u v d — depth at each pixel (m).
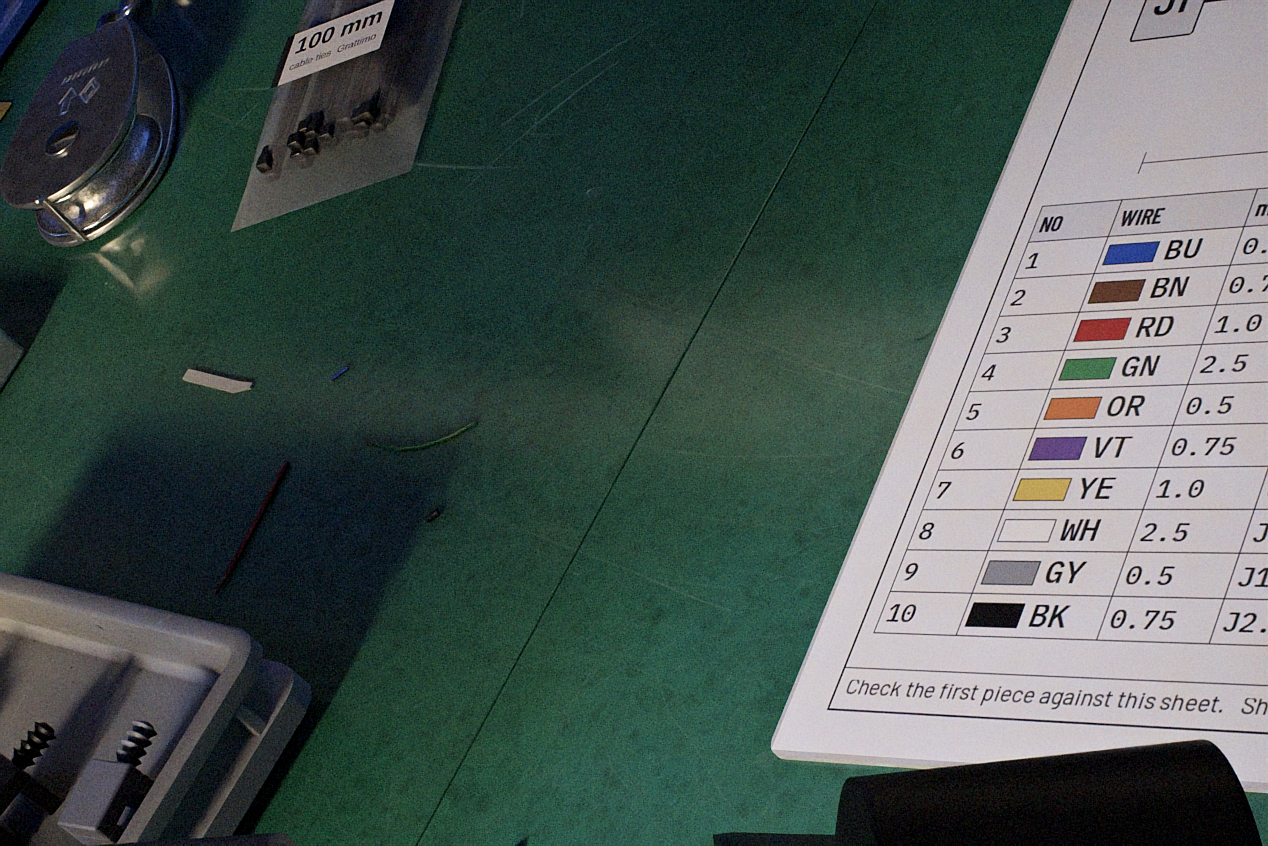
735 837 0.218
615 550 0.714
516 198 0.827
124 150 0.947
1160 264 0.662
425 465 0.778
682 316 0.753
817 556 0.672
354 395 0.816
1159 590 0.606
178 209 0.932
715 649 0.673
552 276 0.795
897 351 0.698
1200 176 0.671
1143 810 0.152
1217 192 0.665
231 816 0.723
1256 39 0.688
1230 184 0.664
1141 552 0.615
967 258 0.701
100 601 0.771
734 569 0.686
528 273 0.803
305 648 0.761
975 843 0.152
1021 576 0.630
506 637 0.718
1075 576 0.621
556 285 0.792
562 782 0.676
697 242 0.768
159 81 0.983
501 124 0.854
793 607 0.667
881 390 0.693
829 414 0.699
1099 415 0.645
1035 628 0.619
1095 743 0.592
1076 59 0.721
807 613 0.663
